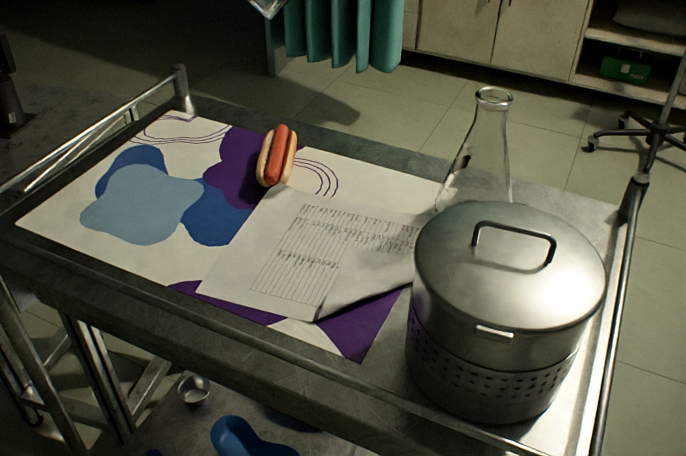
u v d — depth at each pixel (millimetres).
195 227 755
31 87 1157
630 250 666
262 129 943
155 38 3366
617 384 1601
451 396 537
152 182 828
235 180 834
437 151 2484
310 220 767
